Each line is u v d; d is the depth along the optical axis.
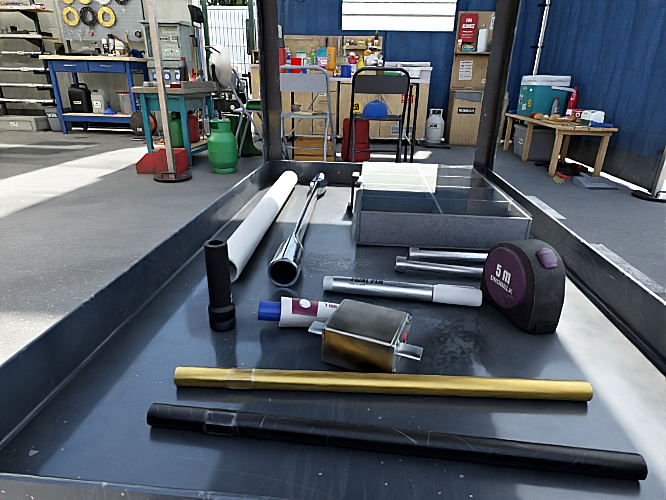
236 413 0.233
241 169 3.478
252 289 0.396
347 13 9.976
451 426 0.243
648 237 2.113
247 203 0.665
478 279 0.426
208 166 3.567
